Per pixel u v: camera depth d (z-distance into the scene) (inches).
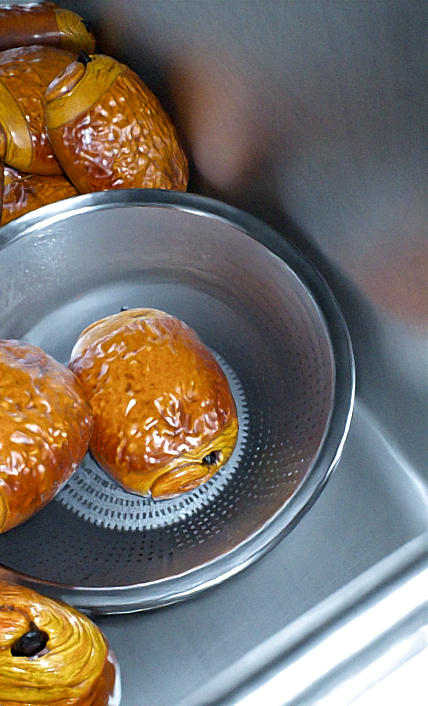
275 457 13.13
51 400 11.68
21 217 13.89
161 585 10.14
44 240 14.16
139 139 15.58
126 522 13.54
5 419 10.67
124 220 14.39
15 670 8.70
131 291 15.53
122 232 14.57
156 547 12.63
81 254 14.69
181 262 14.97
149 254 14.92
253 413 14.54
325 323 12.47
